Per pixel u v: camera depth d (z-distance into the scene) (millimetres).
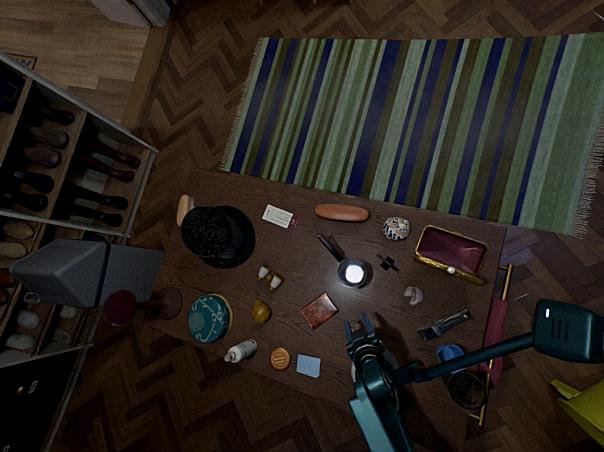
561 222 1624
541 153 1704
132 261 1867
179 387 2092
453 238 937
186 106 2501
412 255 965
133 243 2418
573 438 1483
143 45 2755
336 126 2081
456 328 897
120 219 2344
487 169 1764
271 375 1029
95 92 2830
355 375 861
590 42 1738
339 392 959
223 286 1138
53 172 1887
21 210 1906
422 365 906
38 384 2065
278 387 1898
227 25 2516
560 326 473
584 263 1574
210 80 2474
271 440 1858
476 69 1880
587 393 1319
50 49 3094
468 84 1877
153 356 2191
